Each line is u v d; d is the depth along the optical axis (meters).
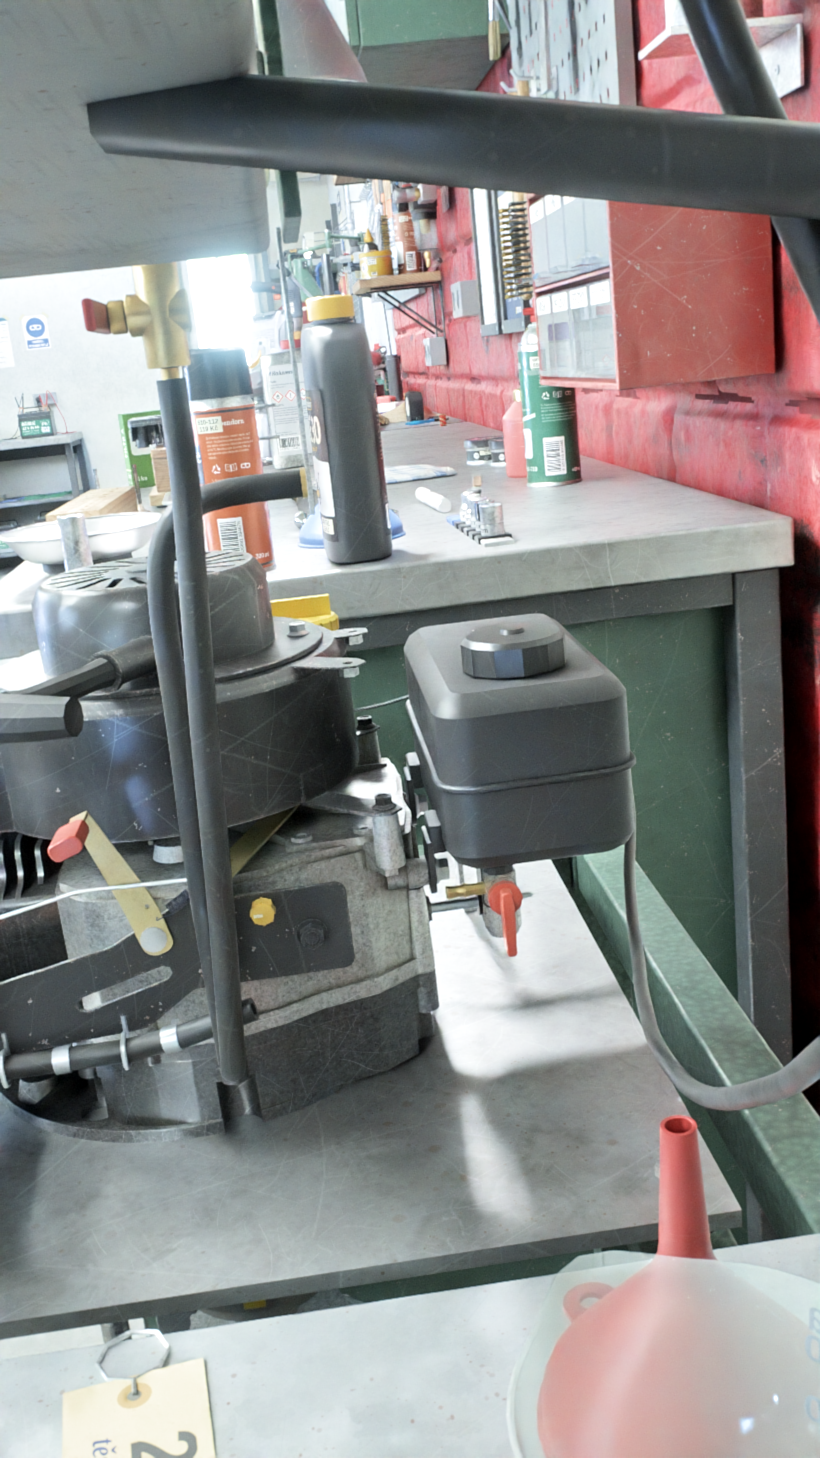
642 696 1.206
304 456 0.520
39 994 0.602
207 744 0.514
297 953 0.608
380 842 0.614
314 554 1.203
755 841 1.209
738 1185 1.355
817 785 1.208
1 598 1.141
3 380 8.372
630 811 0.613
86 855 0.657
